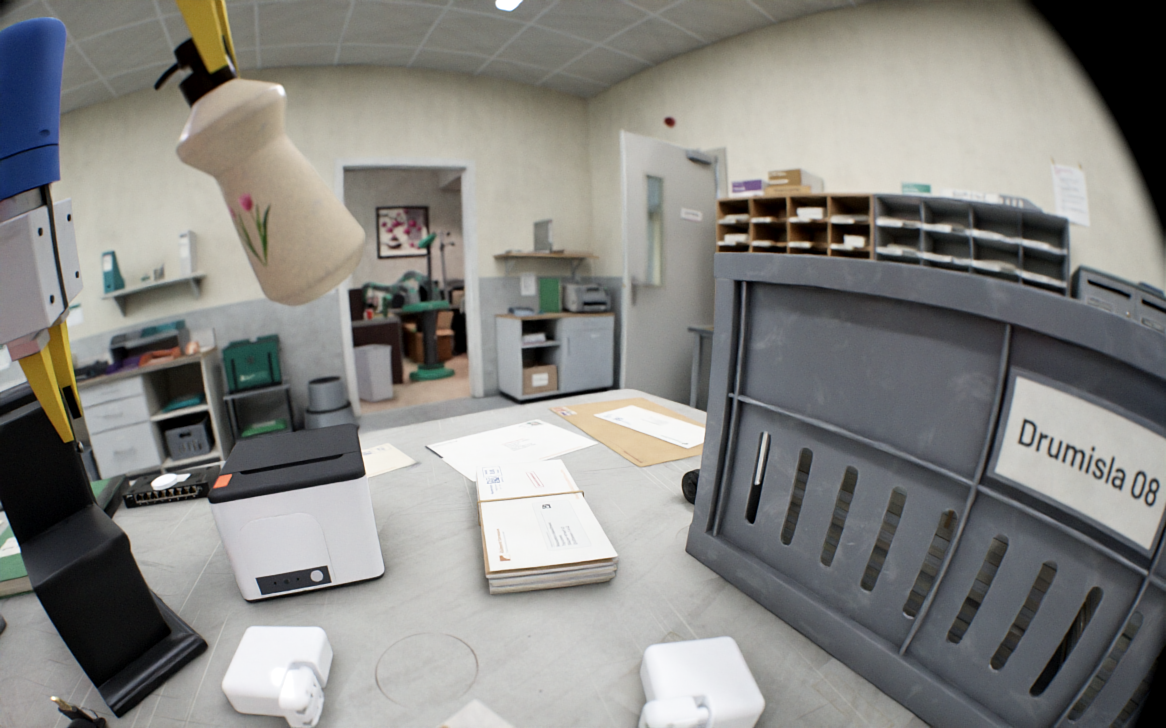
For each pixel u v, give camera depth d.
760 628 0.301
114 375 2.030
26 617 0.246
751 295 0.302
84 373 2.091
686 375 3.075
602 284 4.152
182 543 0.421
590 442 0.703
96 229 2.038
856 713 0.204
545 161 3.622
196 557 0.398
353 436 0.421
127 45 1.202
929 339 0.180
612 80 3.118
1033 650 0.114
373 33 2.131
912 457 0.199
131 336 2.381
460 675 0.281
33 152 0.116
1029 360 0.121
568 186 3.812
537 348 4.144
